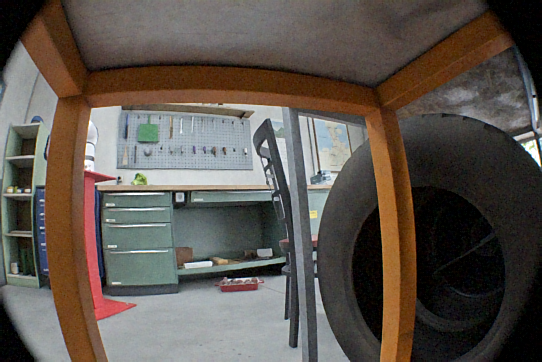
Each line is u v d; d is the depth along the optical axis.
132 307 1.495
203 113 3.012
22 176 1.847
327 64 0.304
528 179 0.207
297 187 0.697
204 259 2.693
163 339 1.018
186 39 0.233
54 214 0.203
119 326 1.107
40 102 2.026
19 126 1.605
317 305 1.482
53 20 0.119
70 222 0.209
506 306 0.227
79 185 0.238
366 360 0.483
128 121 2.548
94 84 0.237
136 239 1.869
